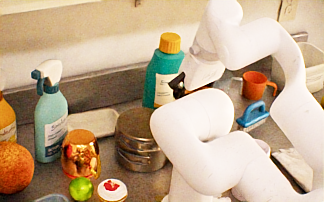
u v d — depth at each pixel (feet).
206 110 3.848
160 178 4.807
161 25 5.481
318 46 6.756
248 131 5.462
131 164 4.806
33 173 4.700
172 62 5.125
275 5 6.072
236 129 5.470
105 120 5.369
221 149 3.687
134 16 5.279
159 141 3.842
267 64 6.367
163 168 4.914
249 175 3.722
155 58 5.157
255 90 5.828
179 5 5.462
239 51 3.777
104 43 5.271
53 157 4.818
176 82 4.423
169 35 5.126
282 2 6.073
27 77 5.055
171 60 5.112
